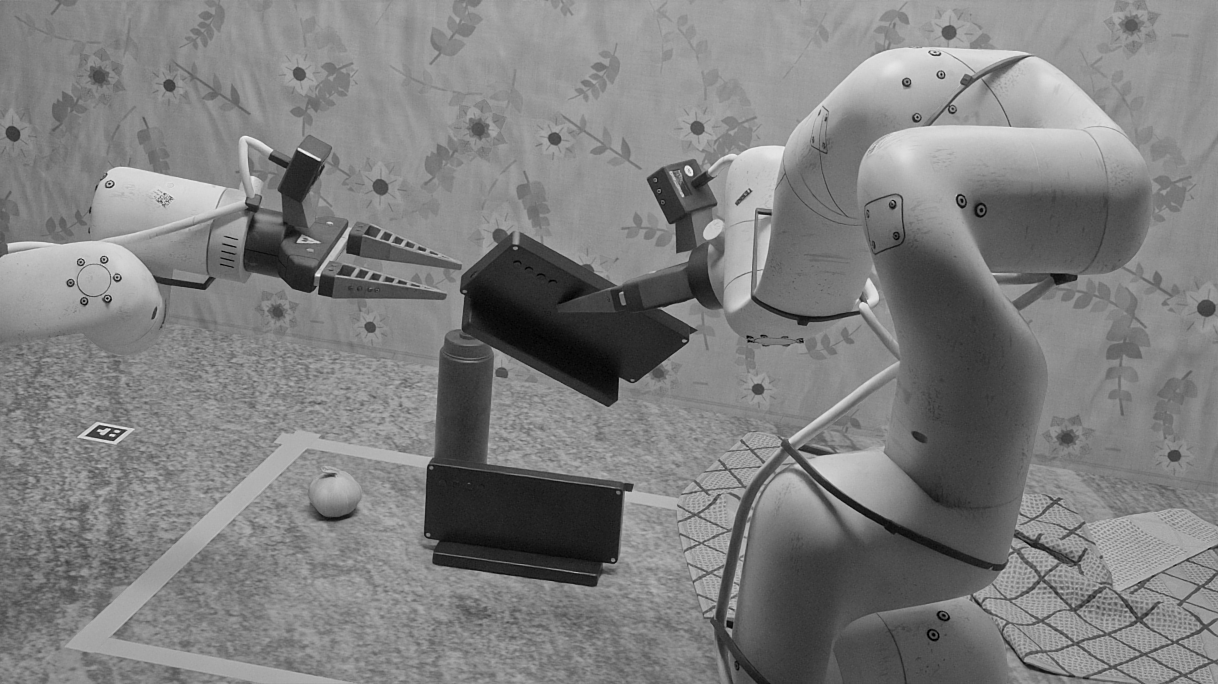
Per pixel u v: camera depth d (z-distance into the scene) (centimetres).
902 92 136.7
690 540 219.5
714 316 246.7
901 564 128.3
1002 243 128.1
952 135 128.2
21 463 225.6
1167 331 234.7
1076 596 210.2
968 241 124.9
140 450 230.5
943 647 135.4
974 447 127.8
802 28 233.6
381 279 183.0
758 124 238.2
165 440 233.2
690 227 177.5
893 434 131.2
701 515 224.8
